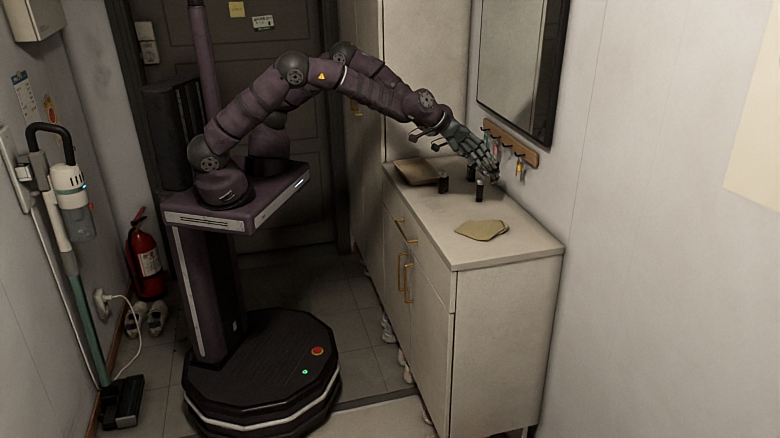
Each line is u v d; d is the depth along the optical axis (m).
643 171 1.257
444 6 2.017
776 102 0.925
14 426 1.566
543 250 1.605
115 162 2.754
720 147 1.045
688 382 1.212
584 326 1.584
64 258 1.923
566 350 1.703
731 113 1.012
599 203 1.435
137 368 2.486
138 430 2.176
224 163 1.577
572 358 1.674
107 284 2.599
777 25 0.907
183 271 1.923
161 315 2.713
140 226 2.800
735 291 1.057
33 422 1.681
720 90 1.029
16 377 1.612
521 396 1.872
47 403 1.793
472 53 2.091
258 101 1.473
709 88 1.052
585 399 1.635
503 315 1.684
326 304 2.886
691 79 1.091
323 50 2.817
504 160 1.944
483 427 1.892
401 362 2.458
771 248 0.971
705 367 1.158
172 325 2.753
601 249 1.453
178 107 1.708
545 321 1.742
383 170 2.210
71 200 1.818
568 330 1.674
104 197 2.748
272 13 2.775
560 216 1.630
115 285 2.727
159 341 2.647
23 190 1.789
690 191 1.130
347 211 3.202
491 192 1.964
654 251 1.258
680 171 1.149
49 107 2.171
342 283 3.057
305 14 2.817
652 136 1.215
